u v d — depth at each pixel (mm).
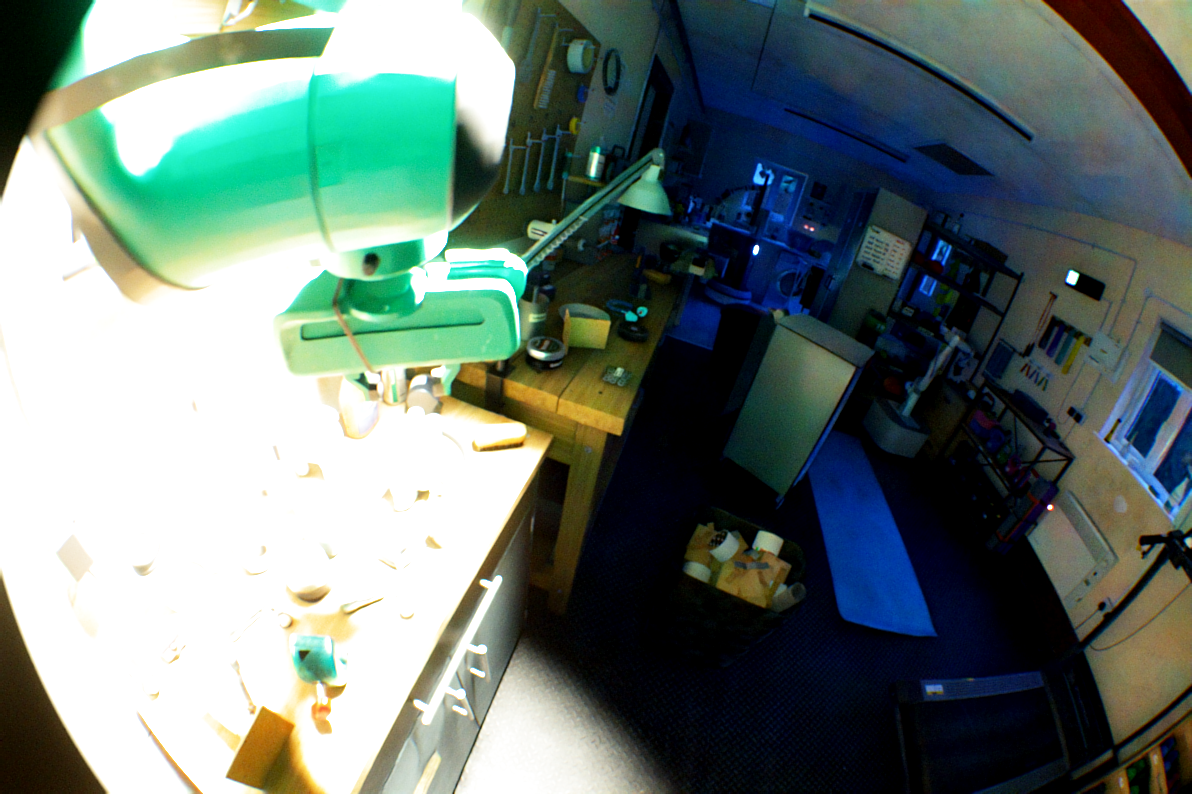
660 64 2055
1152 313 1139
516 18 646
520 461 670
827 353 1660
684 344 3550
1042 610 1522
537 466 689
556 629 1193
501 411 873
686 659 1173
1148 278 1161
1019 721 838
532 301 897
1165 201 728
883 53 1548
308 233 94
